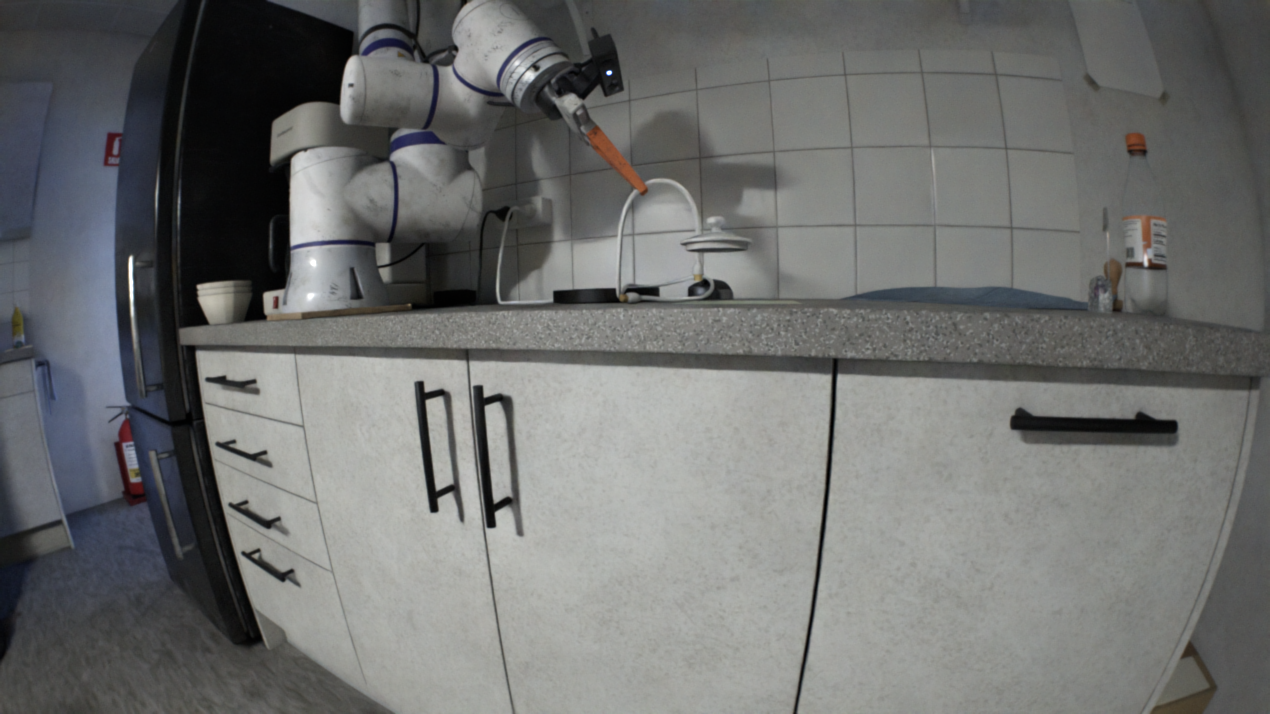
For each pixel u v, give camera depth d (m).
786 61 0.848
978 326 0.326
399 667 0.769
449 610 0.671
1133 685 0.297
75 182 1.518
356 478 0.713
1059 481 0.339
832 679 0.450
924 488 0.393
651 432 0.494
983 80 0.701
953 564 0.388
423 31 0.815
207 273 0.986
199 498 0.971
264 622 1.071
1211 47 0.389
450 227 0.895
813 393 0.424
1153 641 0.288
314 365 0.719
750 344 0.402
